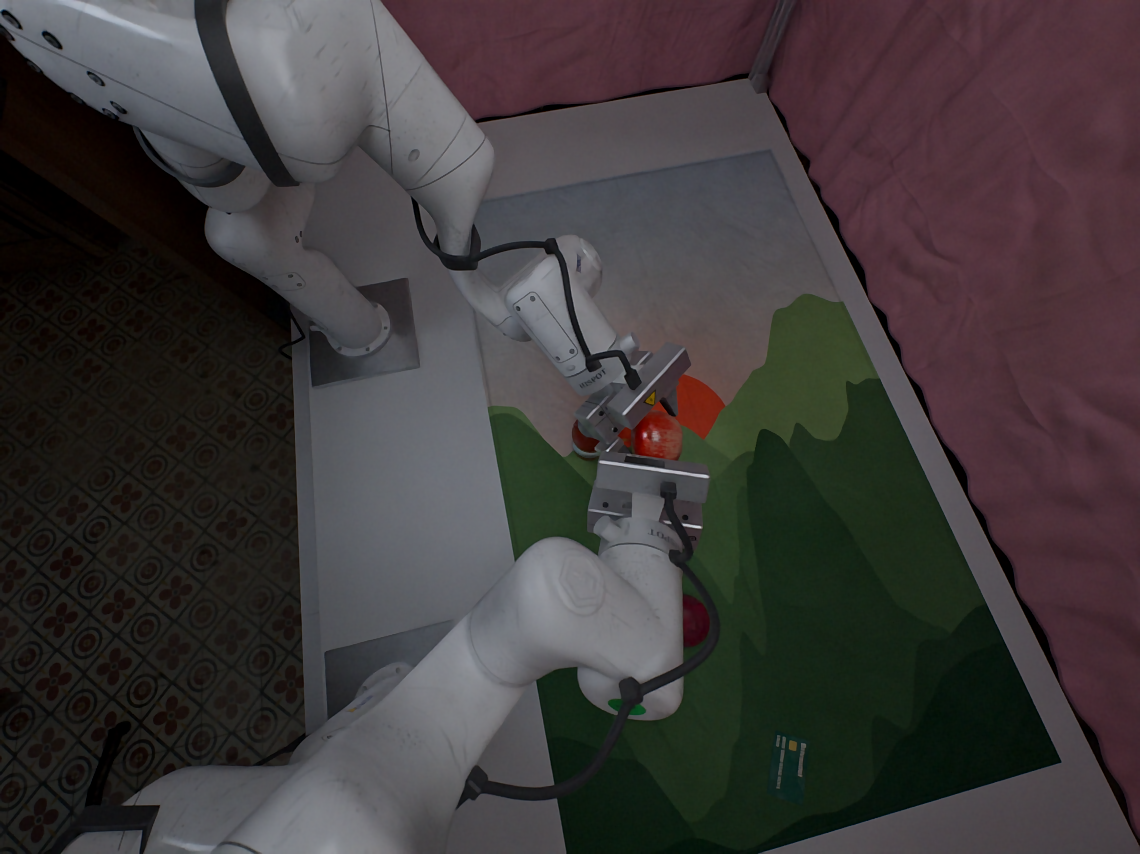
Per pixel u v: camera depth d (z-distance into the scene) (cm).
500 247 34.7
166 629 138.7
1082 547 56.7
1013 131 54.9
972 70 57.6
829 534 68.5
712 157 91.8
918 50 63.9
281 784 16.3
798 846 56.7
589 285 40.4
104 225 178.6
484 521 69.0
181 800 33.2
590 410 42.3
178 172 39.2
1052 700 61.8
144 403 161.6
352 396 75.3
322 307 62.7
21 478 153.1
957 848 56.7
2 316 172.4
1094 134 46.9
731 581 66.3
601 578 25.3
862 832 57.2
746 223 86.5
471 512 69.4
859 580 66.4
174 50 21.1
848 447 72.8
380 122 28.4
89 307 173.8
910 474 71.4
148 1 23.5
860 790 58.4
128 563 144.7
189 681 134.3
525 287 35.4
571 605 22.9
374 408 74.7
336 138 25.2
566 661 23.9
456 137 30.8
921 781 58.8
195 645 137.3
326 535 68.3
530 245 35.5
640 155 91.9
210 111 23.3
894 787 58.6
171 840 31.1
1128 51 43.6
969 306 64.7
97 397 162.3
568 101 95.6
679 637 27.8
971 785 58.7
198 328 171.1
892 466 71.8
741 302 81.1
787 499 70.1
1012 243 57.2
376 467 71.6
